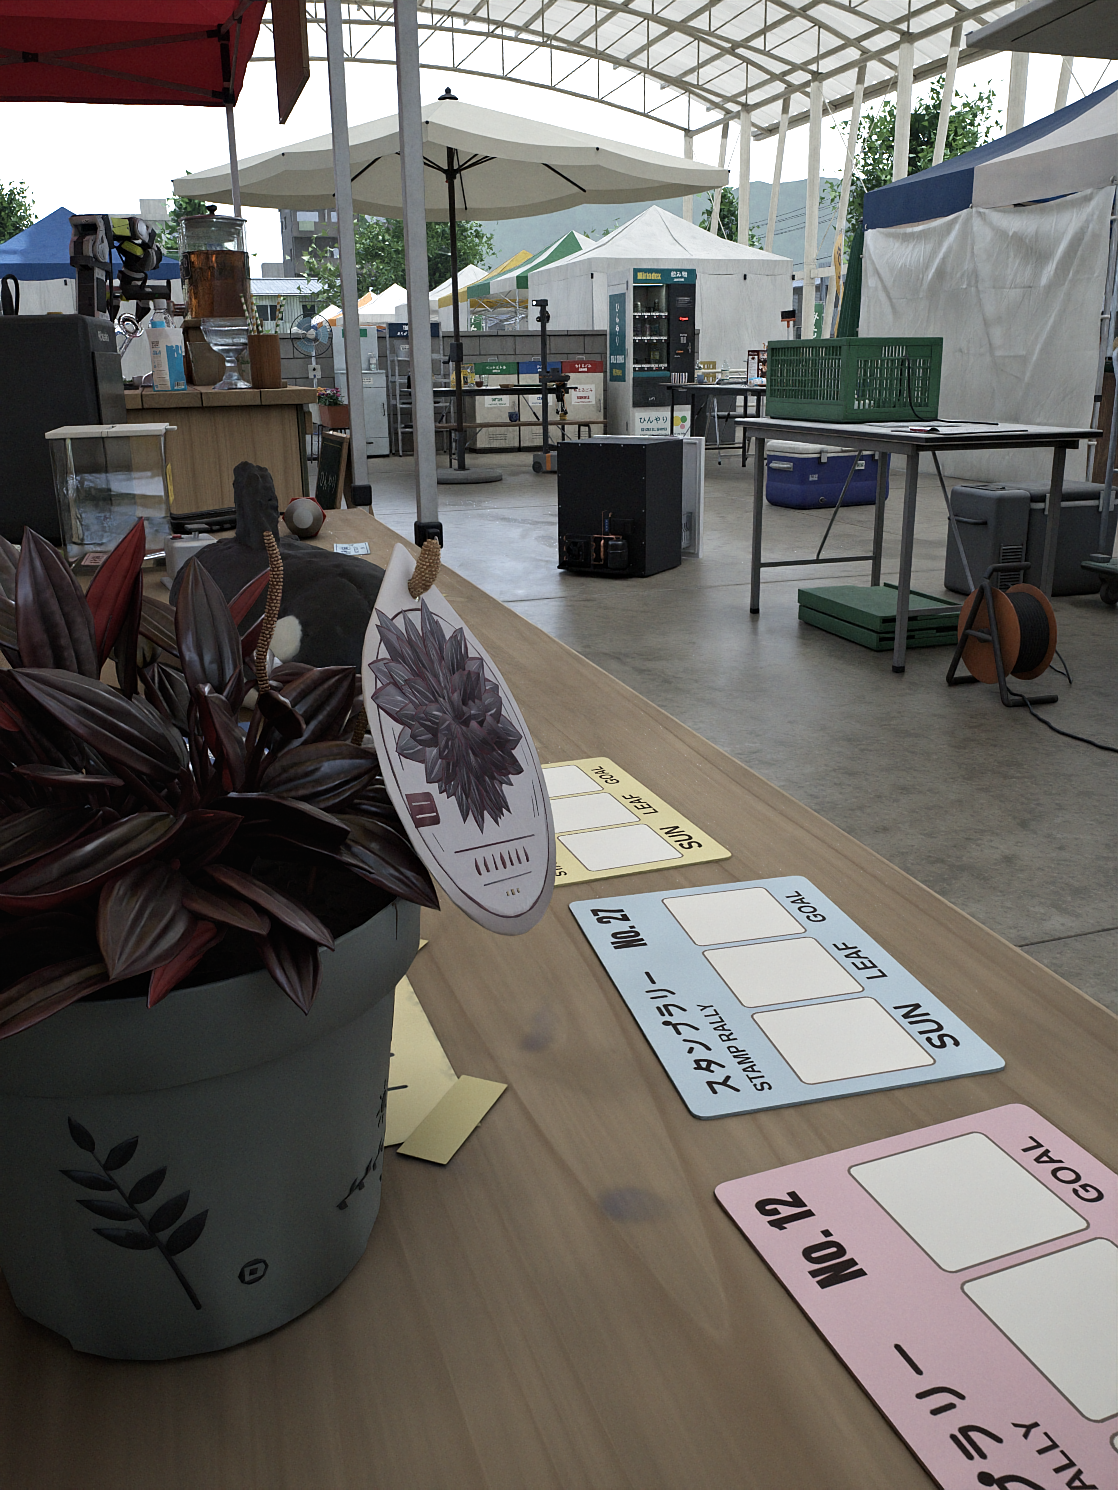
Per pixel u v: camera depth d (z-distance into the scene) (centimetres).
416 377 187.4
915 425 370.3
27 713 24.0
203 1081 23.1
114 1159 23.3
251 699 73.6
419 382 187.8
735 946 43.8
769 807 57.7
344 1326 26.8
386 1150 32.9
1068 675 344.0
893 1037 37.7
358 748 27.0
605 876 50.0
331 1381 25.3
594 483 527.8
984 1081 35.5
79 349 140.5
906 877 49.6
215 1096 23.3
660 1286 27.9
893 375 392.9
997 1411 24.1
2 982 24.2
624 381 1285.2
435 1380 25.3
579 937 45.0
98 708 22.8
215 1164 24.0
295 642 69.7
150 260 313.9
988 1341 25.9
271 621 28.6
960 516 474.7
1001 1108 34.0
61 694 21.9
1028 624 324.1
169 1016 21.8
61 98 477.2
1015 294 852.3
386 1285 28.0
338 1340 26.4
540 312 999.4
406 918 25.9
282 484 272.0
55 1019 21.4
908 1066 36.2
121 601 26.1
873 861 51.3
